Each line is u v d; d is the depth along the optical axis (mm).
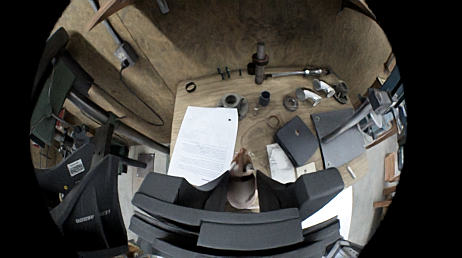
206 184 88
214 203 75
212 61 474
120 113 751
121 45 288
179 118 476
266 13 269
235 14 286
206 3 246
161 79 534
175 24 302
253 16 288
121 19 210
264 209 80
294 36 332
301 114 377
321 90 375
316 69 395
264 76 479
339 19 162
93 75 371
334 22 191
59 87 131
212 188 76
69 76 178
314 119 346
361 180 617
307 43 345
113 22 203
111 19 187
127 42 306
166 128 1057
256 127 397
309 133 312
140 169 1362
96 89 466
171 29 317
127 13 201
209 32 350
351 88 536
